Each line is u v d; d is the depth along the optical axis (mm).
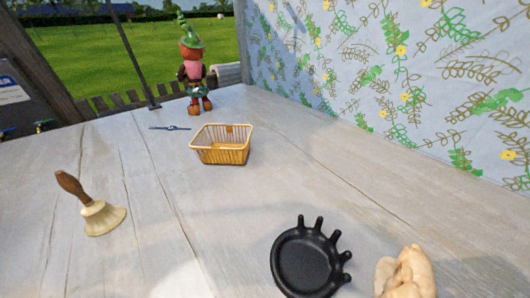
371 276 332
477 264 343
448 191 478
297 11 749
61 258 371
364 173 538
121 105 1542
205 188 508
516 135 433
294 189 497
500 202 448
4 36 1075
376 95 641
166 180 536
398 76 568
